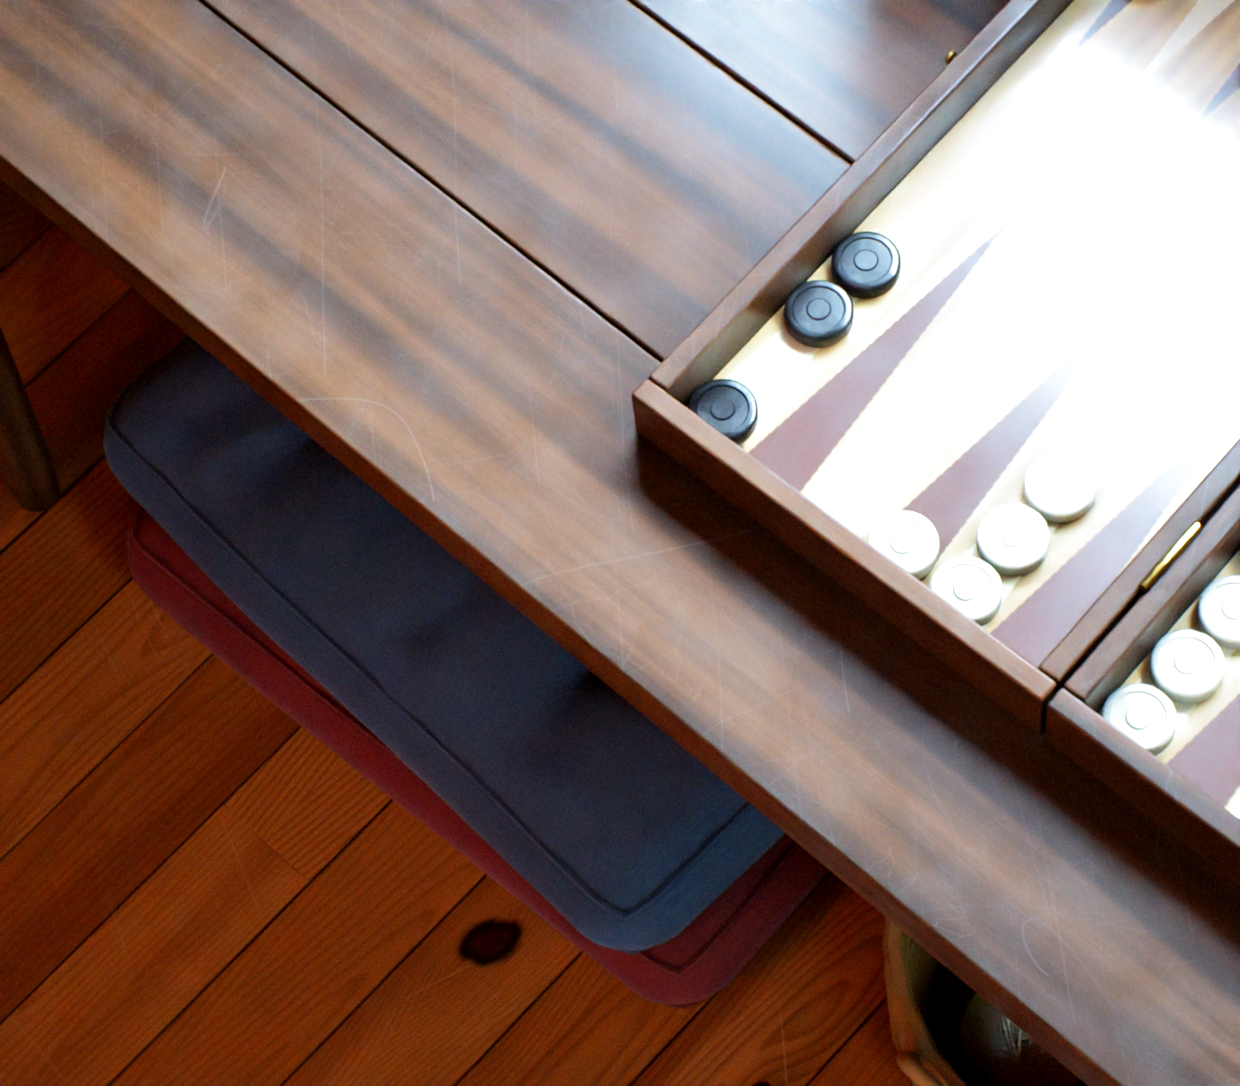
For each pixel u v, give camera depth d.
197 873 2.394
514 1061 2.317
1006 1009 1.548
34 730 2.452
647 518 1.650
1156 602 1.571
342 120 1.764
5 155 1.770
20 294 2.614
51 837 2.414
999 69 1.733
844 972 2.327
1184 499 1.626
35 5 1.811
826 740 1.592
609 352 1.692
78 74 1.789
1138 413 1.648
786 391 1.668
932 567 1.618
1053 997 1.530
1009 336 1.672
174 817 2.414
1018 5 1.721
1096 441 1.643
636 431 1.671
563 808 2.172
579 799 2.171
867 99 1.746
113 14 1.804
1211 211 1.695
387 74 1.775
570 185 1.737
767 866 2.283
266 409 2.311
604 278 1.711
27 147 1.771
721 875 2.183
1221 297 1.673
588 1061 2.313
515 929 2.358
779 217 1.719
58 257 2.626
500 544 1.650
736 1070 2.302
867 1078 2.293
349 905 2.375
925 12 1.767
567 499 1.658
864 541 1.596
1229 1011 1.521
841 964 2.330
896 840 1.568
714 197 1.727
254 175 1.753
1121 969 1.533
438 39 1.782
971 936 1.545
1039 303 1.679
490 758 2.199
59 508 2.530
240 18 1.797
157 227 1.744
